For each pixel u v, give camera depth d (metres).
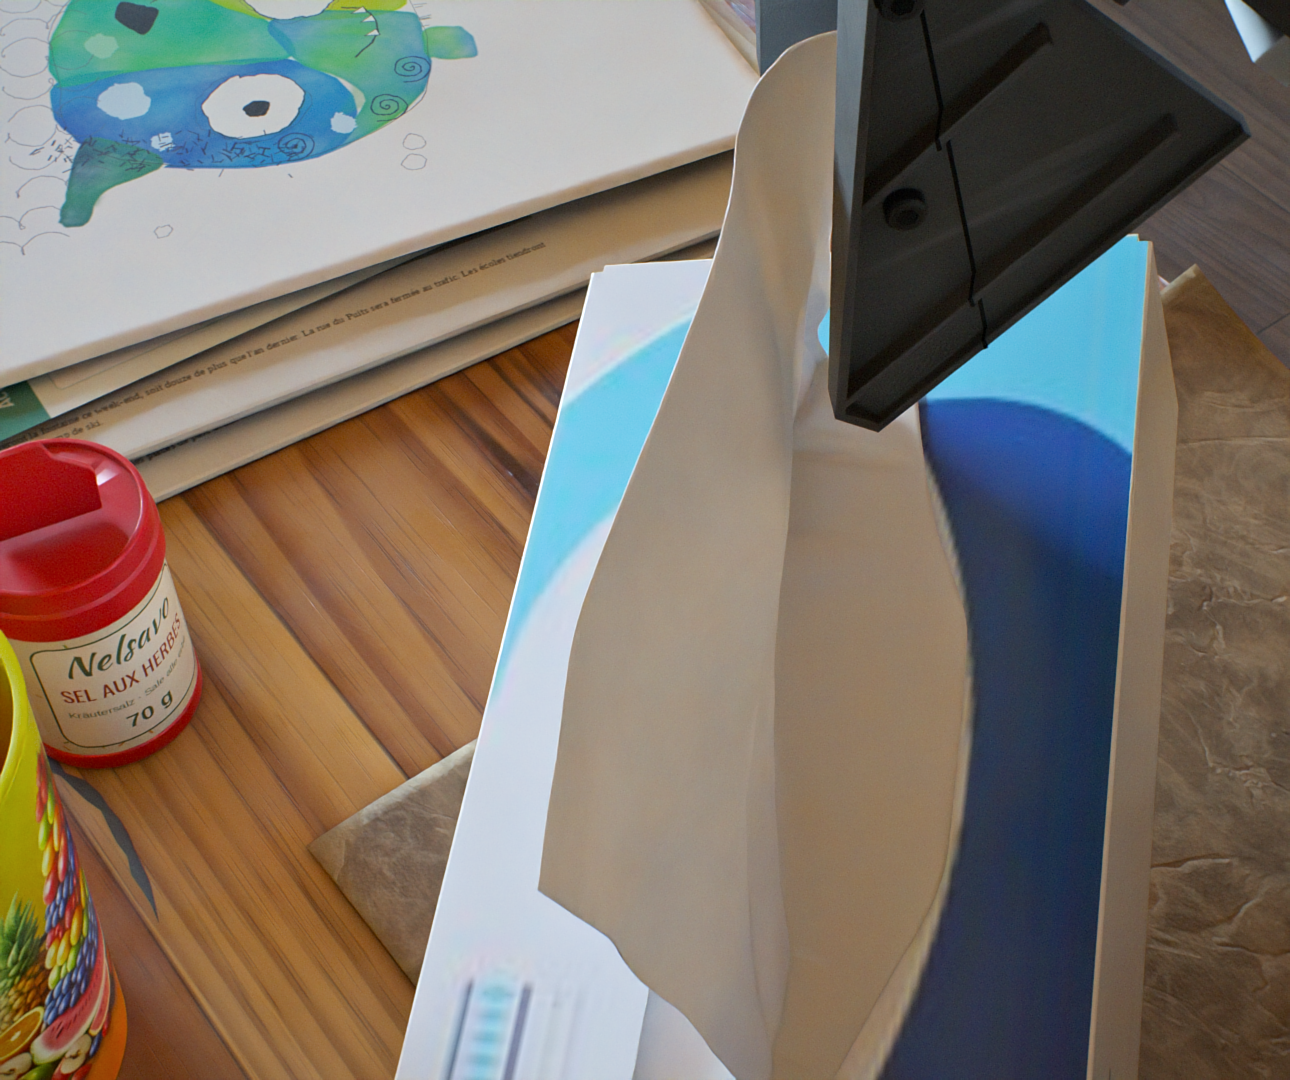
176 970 0.457
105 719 0.474
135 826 0.481
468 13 0.645
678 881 0.286
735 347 0.263
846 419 0.307
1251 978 0.453
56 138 0.609
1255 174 1.749
